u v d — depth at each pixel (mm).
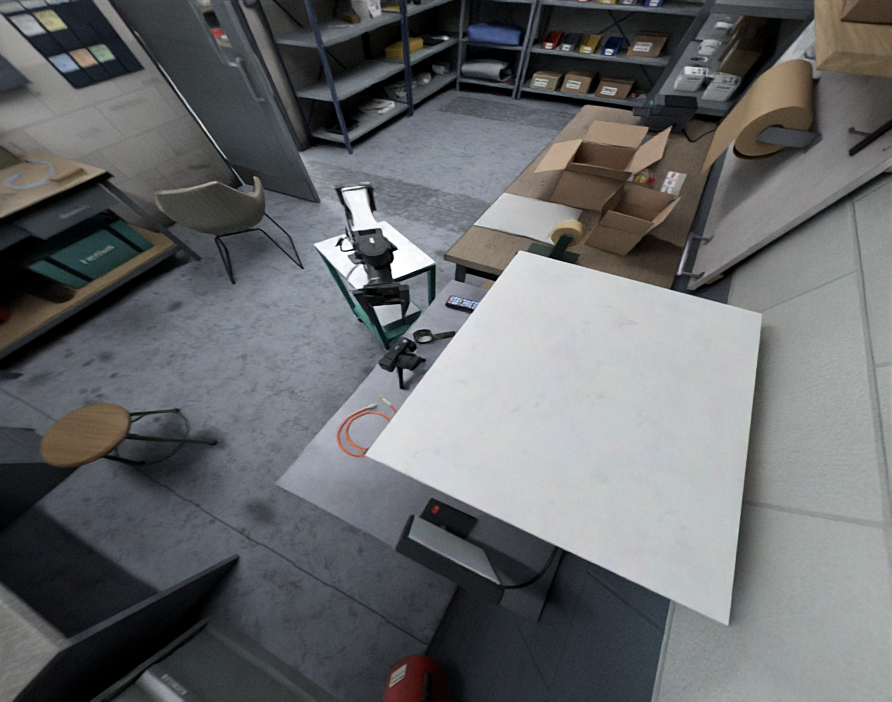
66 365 1821
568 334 480
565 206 1210
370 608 1201
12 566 1289
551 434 395
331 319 1986
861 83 643
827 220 551
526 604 633
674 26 3064
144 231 2180
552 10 3300
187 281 2189
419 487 757
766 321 542
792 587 303
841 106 661
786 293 538
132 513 1391
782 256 605
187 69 1930
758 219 701
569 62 3626
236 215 1721
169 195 1463
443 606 1202
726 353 458
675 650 366
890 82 560
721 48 2131
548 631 588
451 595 1220
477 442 390
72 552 1313
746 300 627
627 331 481
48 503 1418
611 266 1039
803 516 328
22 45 1546
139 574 1269
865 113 573
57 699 760
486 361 455
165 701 851
